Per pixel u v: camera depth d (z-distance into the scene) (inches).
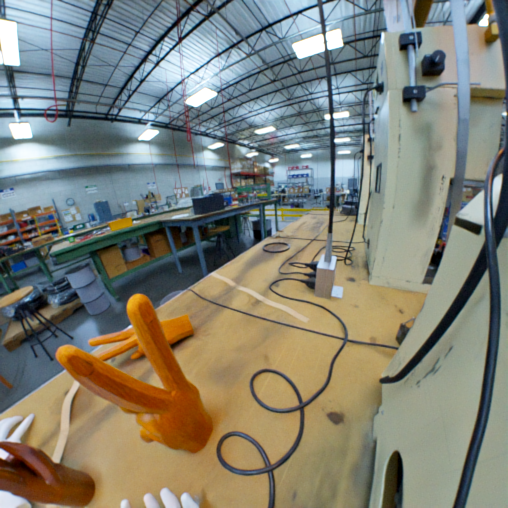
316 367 10.87
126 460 5.33
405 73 9.10
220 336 14.69
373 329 13.11
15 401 20.51
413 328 6.13
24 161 130.65
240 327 15.62
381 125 15.18
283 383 10.08
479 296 2.64
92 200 231.15
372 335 12.54
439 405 2.82
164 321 14.17
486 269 2.28
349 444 5.97
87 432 6.14
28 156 133.33
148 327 4.63
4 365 28.61
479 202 3.23
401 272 16.91
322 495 4.13
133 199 297.55
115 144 240.88
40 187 157.94
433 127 10.00
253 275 25.37
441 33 5.64
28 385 25.85
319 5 7.42
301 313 16.61
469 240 3.36
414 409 3.81
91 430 6.32
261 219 122.70
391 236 16.24
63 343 43.34
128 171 276.00
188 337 14.69
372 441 5.79
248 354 12.66
